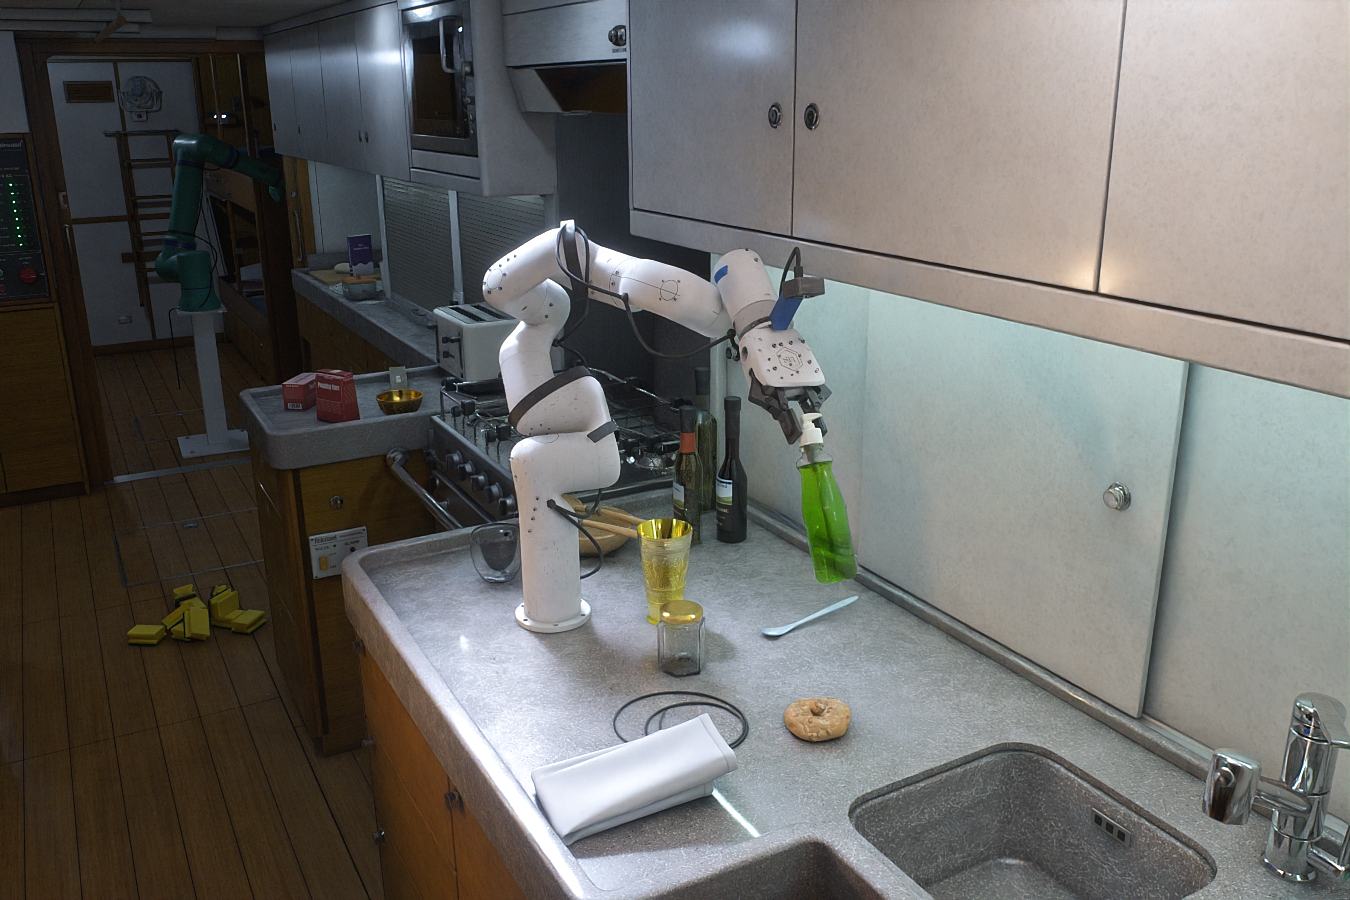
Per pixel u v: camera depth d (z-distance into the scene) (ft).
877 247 5.080
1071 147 4.046
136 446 19.363
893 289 5.029
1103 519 4.973
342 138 13.525
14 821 9.336
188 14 13.985
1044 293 4.265
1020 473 5.374
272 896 8.456
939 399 5.797
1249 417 4.351
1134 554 4.852
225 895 8.467
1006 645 5.639
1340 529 4.096
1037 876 4.974
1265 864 4.123
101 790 9.758
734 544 7.150
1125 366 4.743
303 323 17.857
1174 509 4.722
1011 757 4.953
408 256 14.173
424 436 9.841
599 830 4.359
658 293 5.395
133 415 21.244
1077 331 4.154
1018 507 5.420
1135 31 3.738
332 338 16.122
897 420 6.119
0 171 15.358
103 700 11.221
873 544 6.479
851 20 4.992
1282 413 4.228
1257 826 4.364
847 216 5.234
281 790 9.755
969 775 4.866
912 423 6.013
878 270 5.099
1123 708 5.035
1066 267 4.152
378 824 7.142
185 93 25.608
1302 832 3.995
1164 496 4.670
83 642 12.419
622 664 5.669
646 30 6.605
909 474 6.100
